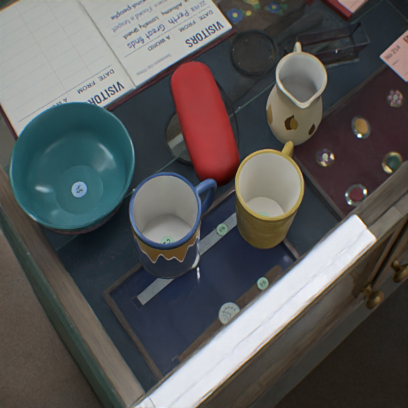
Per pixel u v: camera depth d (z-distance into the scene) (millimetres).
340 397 1662
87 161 843
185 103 848
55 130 826
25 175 804
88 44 915
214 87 859
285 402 1655
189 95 851
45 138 824
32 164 817
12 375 1667
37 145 818
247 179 788
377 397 1663
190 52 913
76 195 827
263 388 1040
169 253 727
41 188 819
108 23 930
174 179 751
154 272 780
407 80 914
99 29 925
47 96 880
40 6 940
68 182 835
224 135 827
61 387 1659
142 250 745
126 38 920
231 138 829
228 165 814
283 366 1042
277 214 824
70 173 840
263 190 822
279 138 852
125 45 915
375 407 1653
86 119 824
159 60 906
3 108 873
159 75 905
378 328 1734
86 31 924
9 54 906
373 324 1738
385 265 999
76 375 1671
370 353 1707
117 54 909
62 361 1685
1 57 904
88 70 898
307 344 1056
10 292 1753
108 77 894
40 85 887
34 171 819
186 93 853
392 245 954
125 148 805
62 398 1648
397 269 1048
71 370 1676
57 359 1686
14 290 1756
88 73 896
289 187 787
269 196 829
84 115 821
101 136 834
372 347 1714
